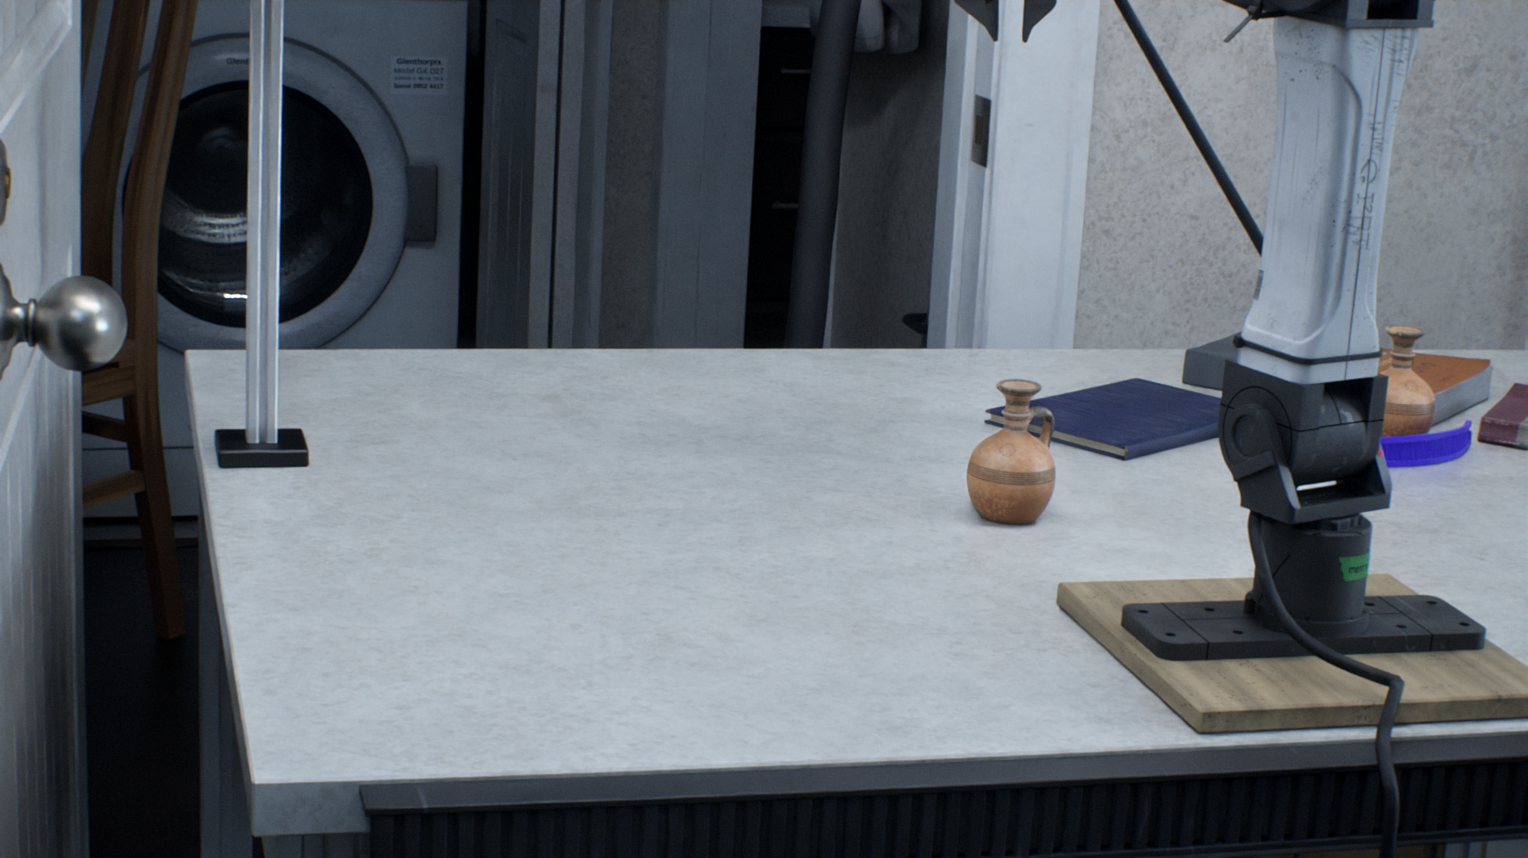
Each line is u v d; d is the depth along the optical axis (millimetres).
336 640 1431
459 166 4222
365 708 1333
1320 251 1414
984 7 1742
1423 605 1516
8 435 1597
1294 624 1411
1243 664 1429
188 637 3734
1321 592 1445
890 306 3039
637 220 4105
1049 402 2016
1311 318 1422
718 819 1263
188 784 3210
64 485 2063
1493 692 1403
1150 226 2396
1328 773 1335
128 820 3091
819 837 1277
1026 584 1599
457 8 4157
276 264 1746
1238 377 1462
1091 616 1505
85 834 2219
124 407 3588
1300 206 1422
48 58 1785
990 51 2322
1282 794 1332
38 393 1797
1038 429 1955
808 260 2529
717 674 1413
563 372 2075
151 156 3513
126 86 3572
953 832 1292
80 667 2166
